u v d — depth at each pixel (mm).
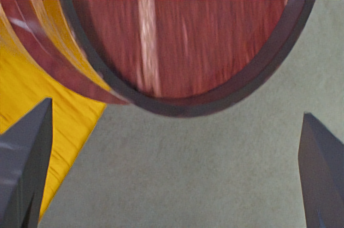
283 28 246
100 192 1444
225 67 243
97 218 1448
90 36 223
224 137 1537
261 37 247
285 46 242
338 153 200
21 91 327
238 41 243
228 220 1567
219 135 1532
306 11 244
